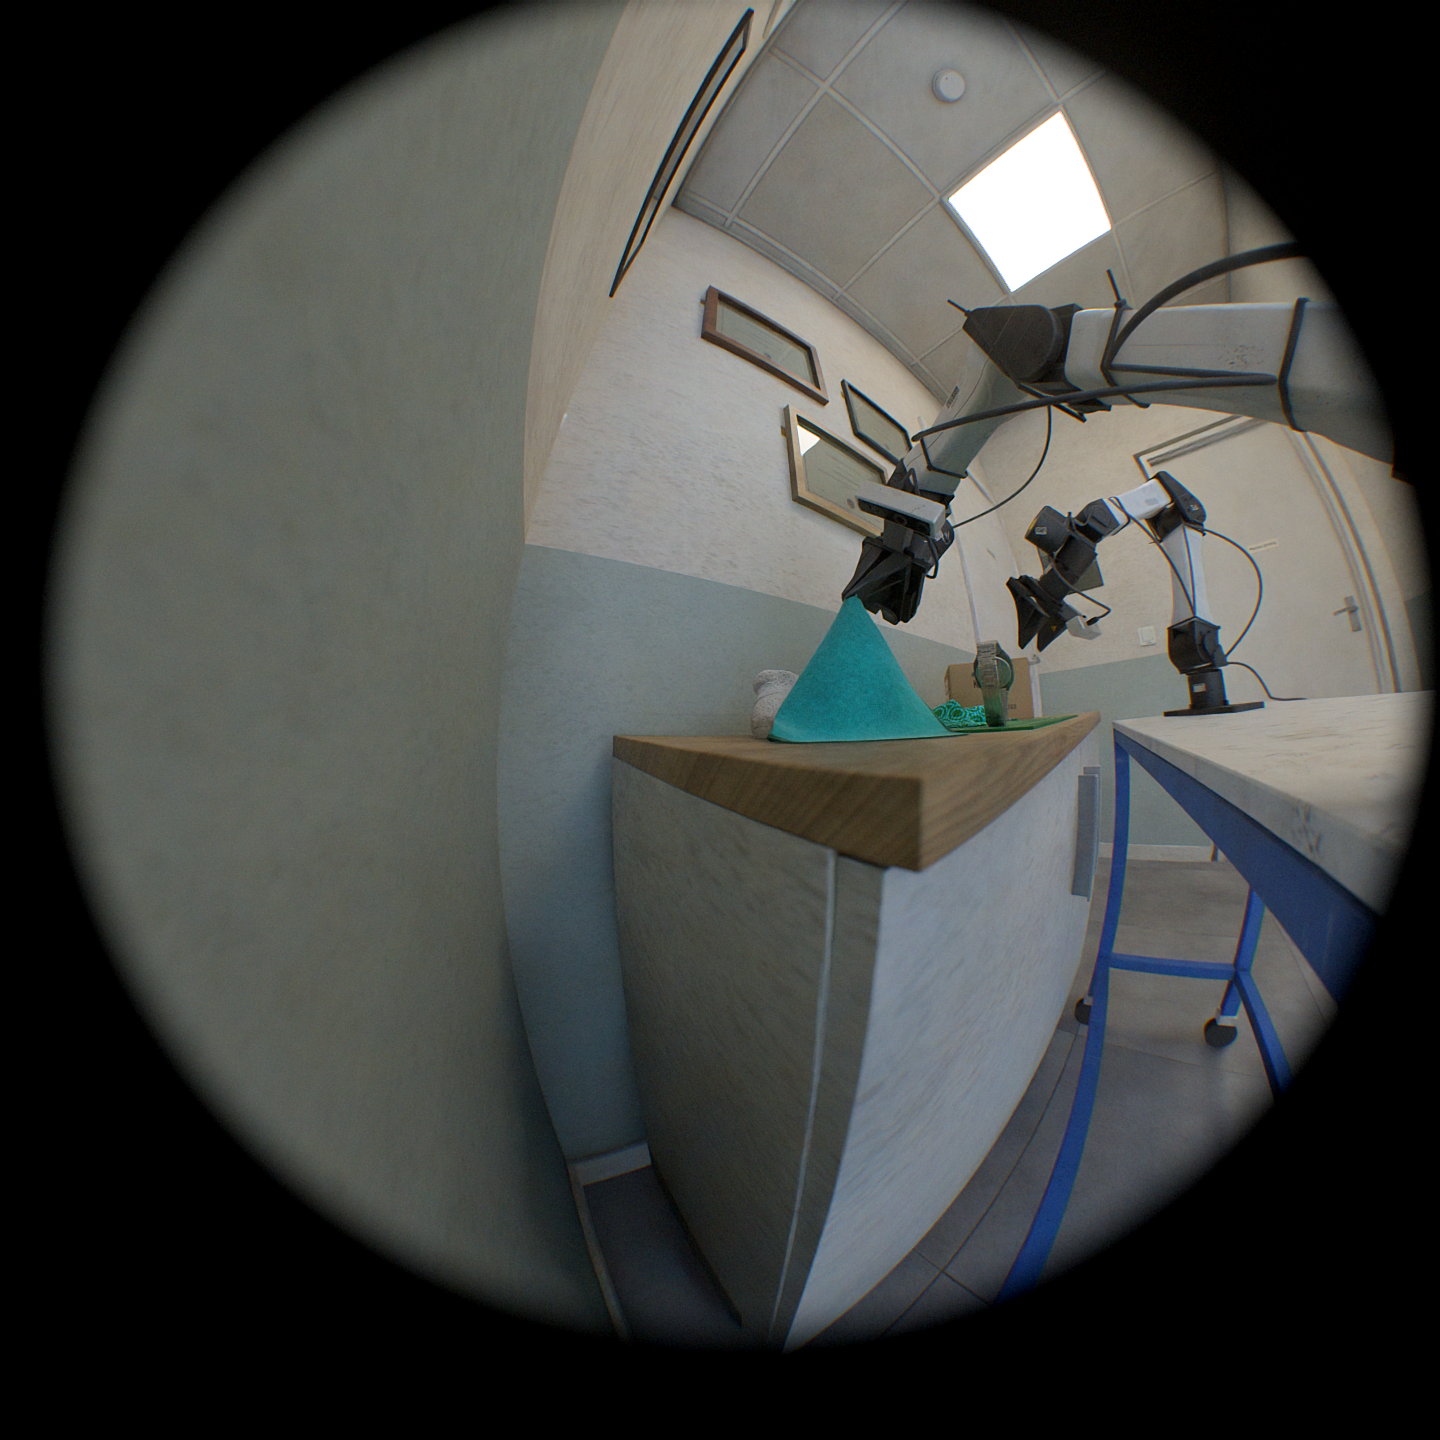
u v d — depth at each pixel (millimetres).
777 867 109
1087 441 1201
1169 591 920
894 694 264
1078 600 1332
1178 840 752
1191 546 304
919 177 502
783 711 284
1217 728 150
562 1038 259
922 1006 80
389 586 71
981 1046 109
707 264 691
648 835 236
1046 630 494
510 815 307
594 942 318
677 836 188
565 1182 128
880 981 70
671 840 195
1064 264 613
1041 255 616
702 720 450
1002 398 226
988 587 1226
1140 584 1045
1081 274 616
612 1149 217
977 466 1699
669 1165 165
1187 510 297
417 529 83
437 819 118
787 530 602
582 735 366
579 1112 226
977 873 107
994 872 117
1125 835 419
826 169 541
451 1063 62
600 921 329
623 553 430
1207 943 311
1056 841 203
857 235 787
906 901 80
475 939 148
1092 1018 249
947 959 90
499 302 76
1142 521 1010
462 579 144
